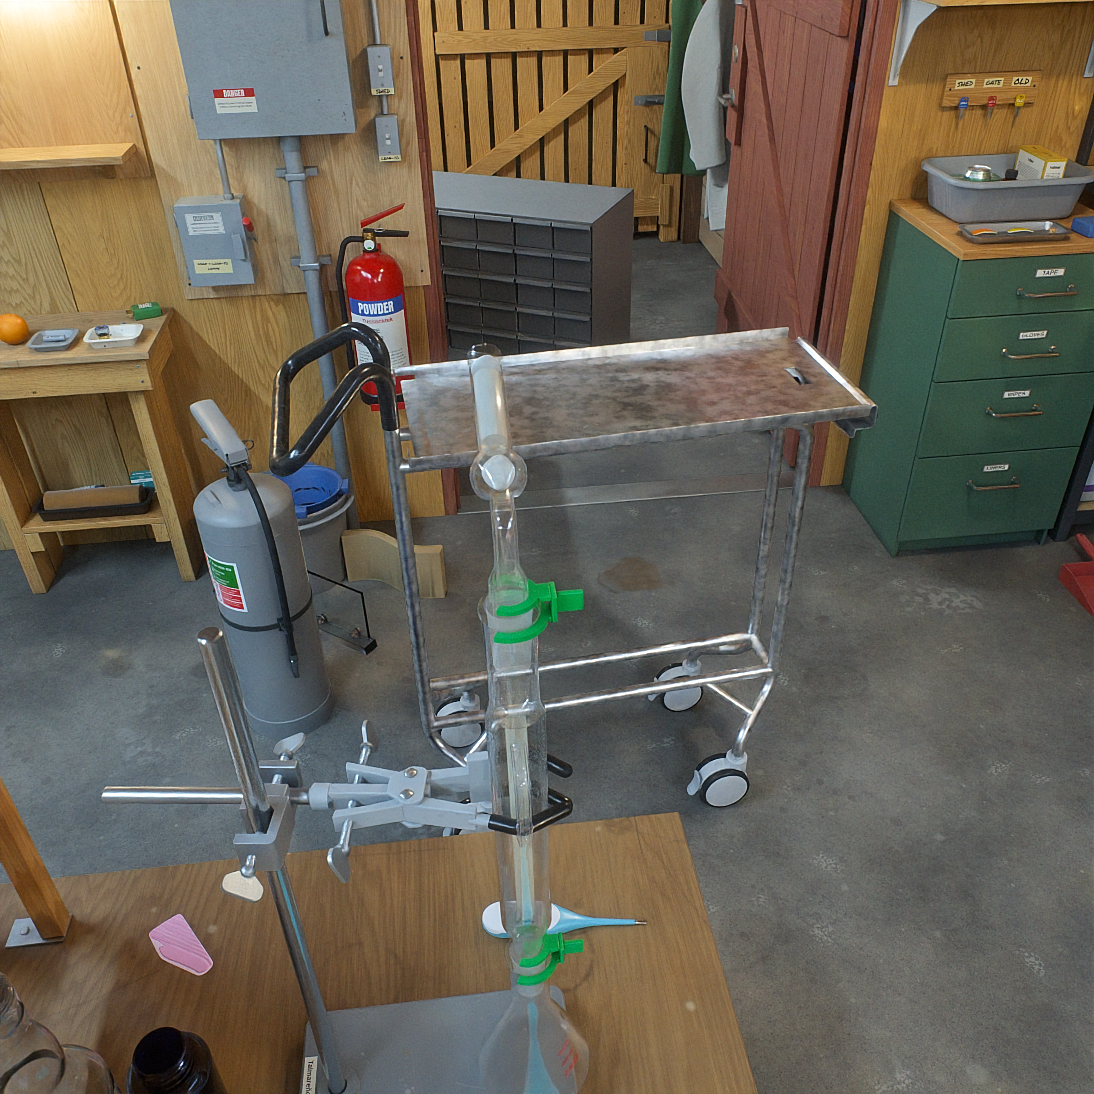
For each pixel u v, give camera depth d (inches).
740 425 61.91
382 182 96.93
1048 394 100.50
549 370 69.99
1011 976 69.78
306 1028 31.01
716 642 83.90
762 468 128.33
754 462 129.63
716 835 80.30
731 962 71.05
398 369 69.11
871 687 94.24
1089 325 96.50
